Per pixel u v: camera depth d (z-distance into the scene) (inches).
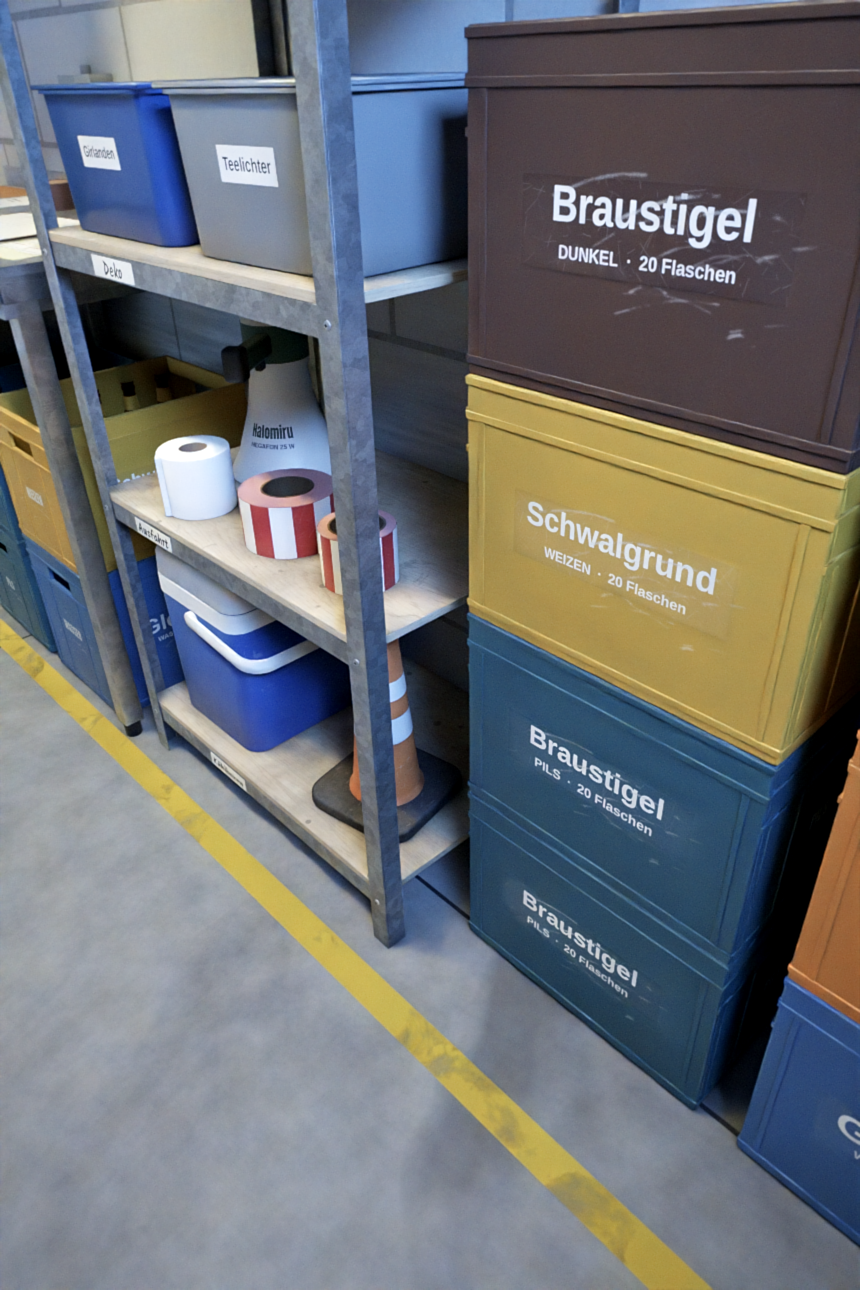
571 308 31.17
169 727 70.73
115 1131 44.93
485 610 41.08
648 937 41.77
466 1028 49.22
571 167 29.01
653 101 26.18
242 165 36.57
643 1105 45.34
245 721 60.70
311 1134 44.55
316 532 49.67
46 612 77.58
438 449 59.75
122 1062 48.06
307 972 52.55
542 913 47.67
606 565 34.61
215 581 55.54
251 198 37.14
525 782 44.17
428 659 70.40
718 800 35.14
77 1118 45.54
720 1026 41.61
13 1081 47.31
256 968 52.87
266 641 58.06
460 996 50.92
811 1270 38.99
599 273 29.77
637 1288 38.59
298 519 48.75
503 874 49.05
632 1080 46.47
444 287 53.59
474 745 46.20
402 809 55.86
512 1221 40.96
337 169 31.46
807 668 30.55
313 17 28.82
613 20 26.04
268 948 54.06
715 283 26.95
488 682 43.19
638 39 25.79
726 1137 43.89
